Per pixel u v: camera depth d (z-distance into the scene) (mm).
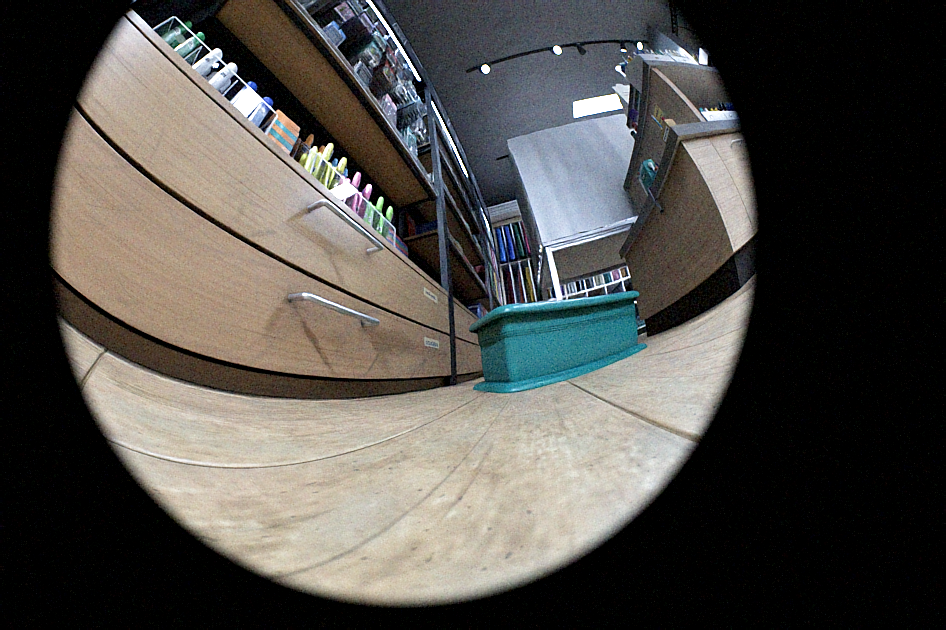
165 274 153
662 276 641
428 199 1127
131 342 107
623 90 1081
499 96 2693
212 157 220
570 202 1480
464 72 2458
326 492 53
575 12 1416
